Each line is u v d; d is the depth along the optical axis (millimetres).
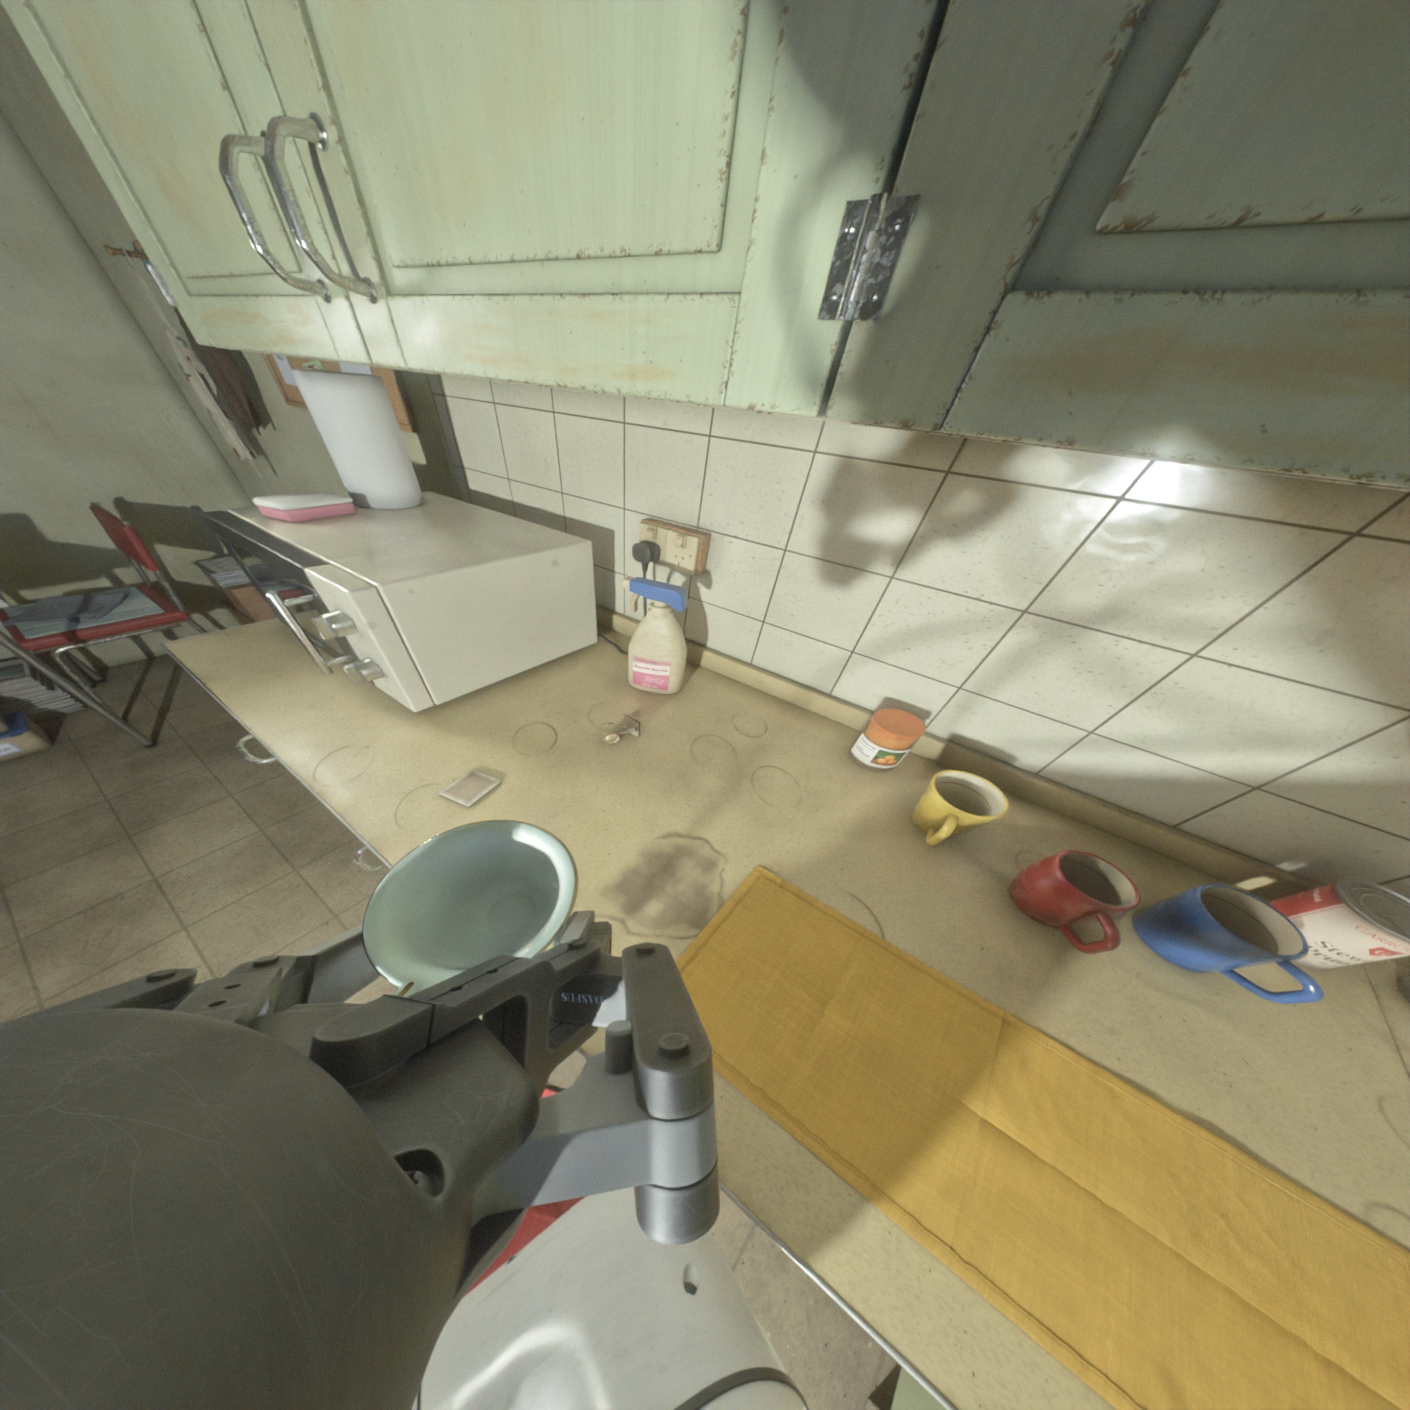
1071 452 415
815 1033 385
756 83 188
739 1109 342
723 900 480
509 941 179
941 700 639
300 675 747
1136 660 481
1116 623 472
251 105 333
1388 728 404
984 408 203
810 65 173
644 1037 77
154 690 1844
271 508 672
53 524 1622
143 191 482
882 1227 298
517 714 709
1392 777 422
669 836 541
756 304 229
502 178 264
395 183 306
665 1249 235
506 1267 243
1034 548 473
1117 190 153
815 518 587
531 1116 65
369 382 663
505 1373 198
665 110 206
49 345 1418
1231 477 370
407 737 646
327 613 558
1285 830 496
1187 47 134
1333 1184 334
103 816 1351
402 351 400
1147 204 151
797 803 602
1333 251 140
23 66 1001
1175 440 177
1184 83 136
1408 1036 422
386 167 303
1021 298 178
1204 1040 406
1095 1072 378
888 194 179
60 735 1602
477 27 228
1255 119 133
